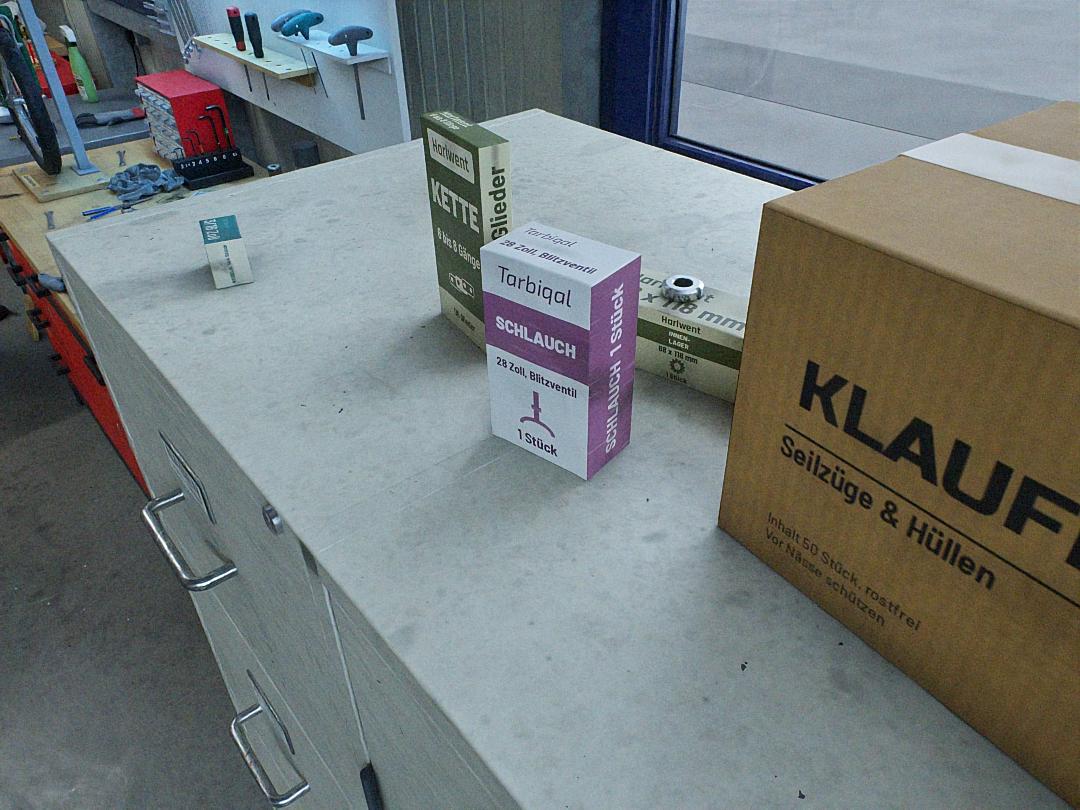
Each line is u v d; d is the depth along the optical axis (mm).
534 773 324
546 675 360
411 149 954
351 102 1849
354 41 1610
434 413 524
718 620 382
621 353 439
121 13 3046
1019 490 279
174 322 630
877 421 319
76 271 709
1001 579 298
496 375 472
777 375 355
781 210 323
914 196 328
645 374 553
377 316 630
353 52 1621
